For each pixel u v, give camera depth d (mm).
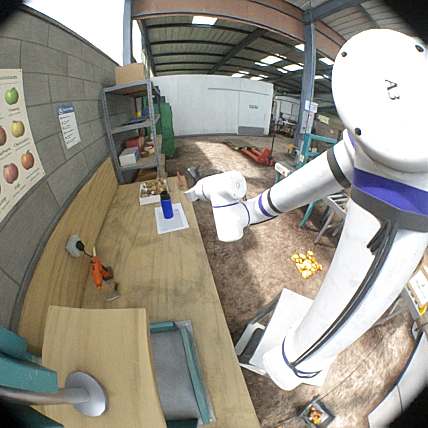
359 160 106
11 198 297
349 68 53
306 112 3626
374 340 670
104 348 172
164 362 427
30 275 352
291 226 2230
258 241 2028
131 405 99
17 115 244
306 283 1487
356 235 119
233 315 1305
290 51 5000
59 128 590
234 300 1428
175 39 4997
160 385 346
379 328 746
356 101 67
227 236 559
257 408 559
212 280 741
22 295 273
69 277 552
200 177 636
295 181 358
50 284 407
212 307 632
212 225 2281
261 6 1428
